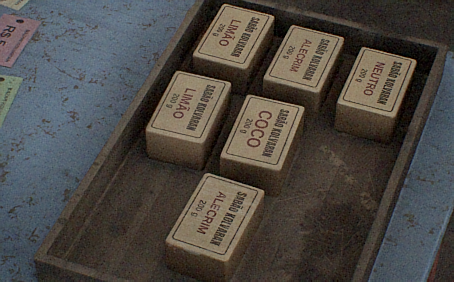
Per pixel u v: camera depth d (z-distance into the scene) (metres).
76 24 1.225
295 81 1.100
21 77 1.166
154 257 0.997
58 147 1.099
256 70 1.153
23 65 1.179
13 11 1.238
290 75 1.106
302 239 1.014
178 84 1.094
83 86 1.158
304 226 1.025
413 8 2.499
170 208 1.037
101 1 1.253
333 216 1.033
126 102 1.143
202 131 1.051
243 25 1.156
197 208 0.987
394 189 1.007
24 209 1.044
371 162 1.080
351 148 1.093
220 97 1.083
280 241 1.012
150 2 1.253
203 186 1.004
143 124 1.104
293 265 0.994
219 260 0.951
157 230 1.019
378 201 1.047
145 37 1.212
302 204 1.043
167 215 1.031
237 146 1.039
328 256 1.001
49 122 1.122
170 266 0.982
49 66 1.178
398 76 1.107
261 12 1.189
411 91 1.149
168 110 1.070
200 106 1.074
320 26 1.174
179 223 0.975
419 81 1.160
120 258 0.996
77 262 0.992
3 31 1.213
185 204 1.040
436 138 1.115
